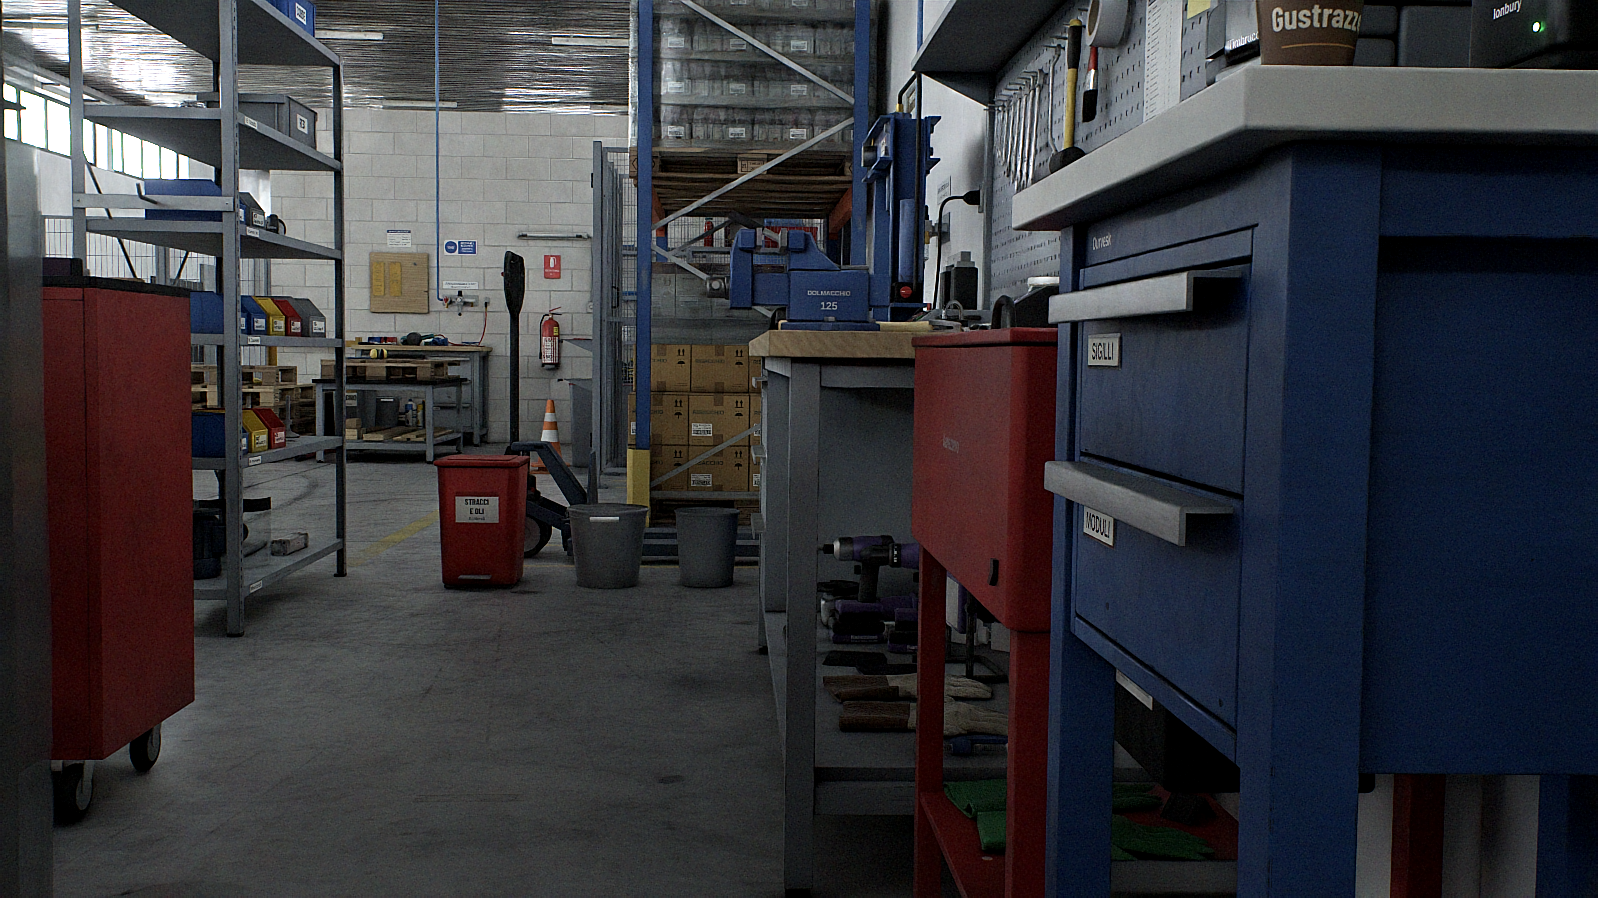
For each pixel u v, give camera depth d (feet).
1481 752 2.593
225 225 13.889
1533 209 2.405
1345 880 2.436
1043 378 4.592
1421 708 2.583
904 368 7.345
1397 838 4.854
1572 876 4.016
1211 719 2.759
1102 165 3.093
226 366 13.973
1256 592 2.492
